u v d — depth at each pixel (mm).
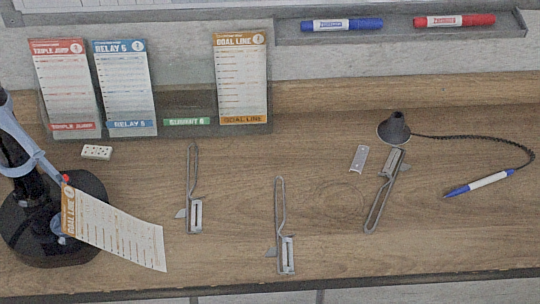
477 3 1026
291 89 1146
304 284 980
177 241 1015
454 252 1009
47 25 1001
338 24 993
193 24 1044
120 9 992
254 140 1149
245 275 978
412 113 1197
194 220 1034
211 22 1044
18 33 1034
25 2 970
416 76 1159
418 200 1071
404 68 1151
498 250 1013
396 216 1051
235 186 1084
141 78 1079
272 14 1015
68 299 965
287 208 1058
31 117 1155
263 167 1111
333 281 979
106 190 1075
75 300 969
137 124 1112
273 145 1143
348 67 1140
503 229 1038
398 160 1125
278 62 1120
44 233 973
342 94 1165
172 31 1052
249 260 995
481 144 1151
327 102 1178
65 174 1034
